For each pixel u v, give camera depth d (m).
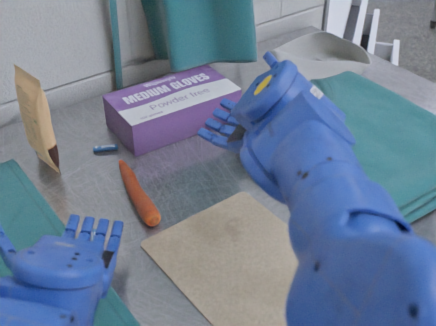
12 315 0.440
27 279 0.495
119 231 0.769
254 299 0.737
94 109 1.116
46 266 0.499
